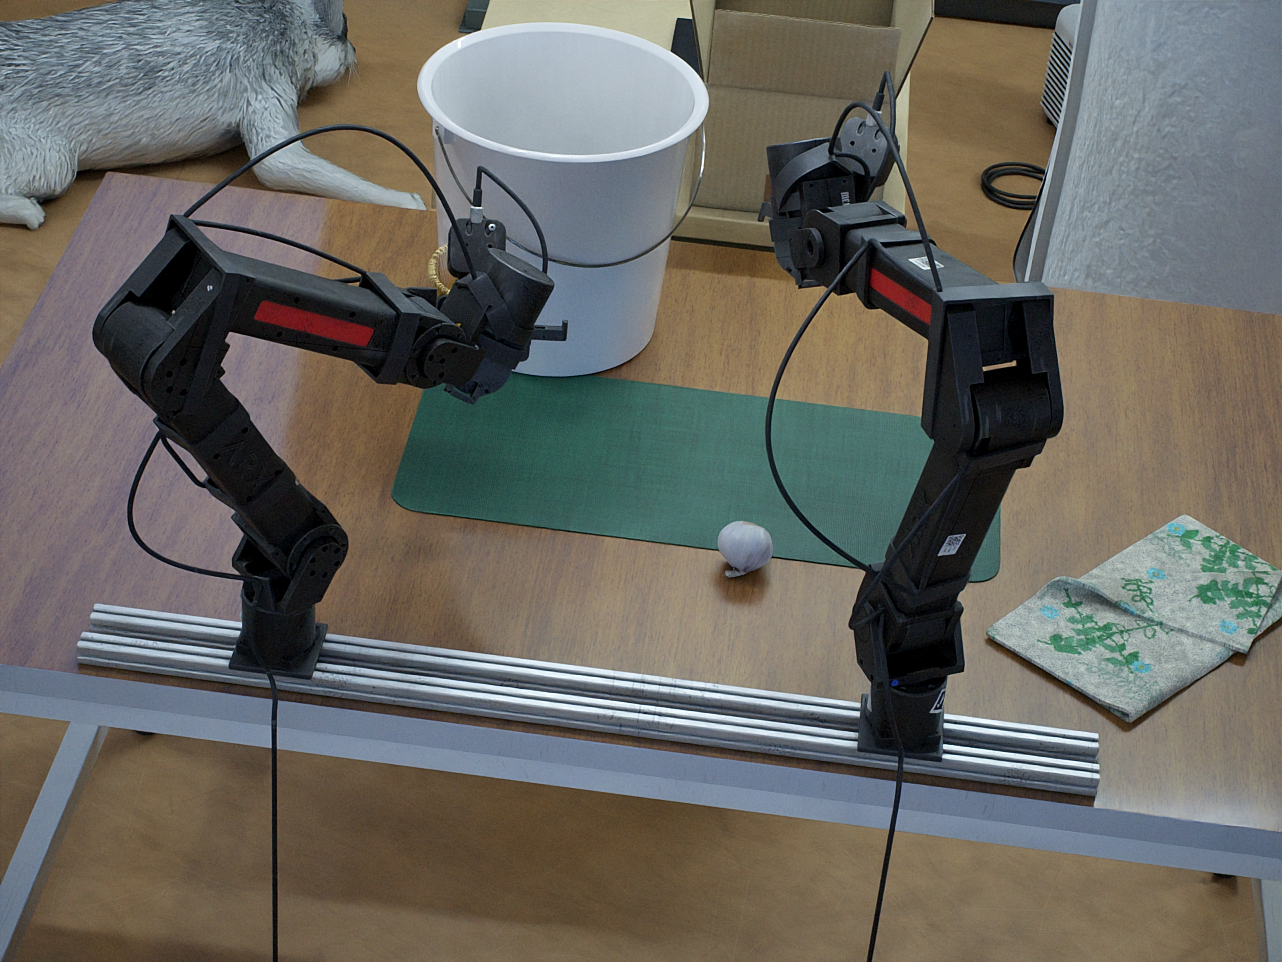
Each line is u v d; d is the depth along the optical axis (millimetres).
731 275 2925
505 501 2575
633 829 3347
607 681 2349
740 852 3329
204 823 3302
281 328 2128
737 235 3056
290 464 2599
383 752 2364
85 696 2352
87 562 2459
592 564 2510
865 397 2759
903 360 2818
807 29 2901
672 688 2348
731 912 3247
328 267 2880
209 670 2340
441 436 2650
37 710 2381
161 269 2084
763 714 2348
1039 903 3296
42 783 3336
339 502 2557
